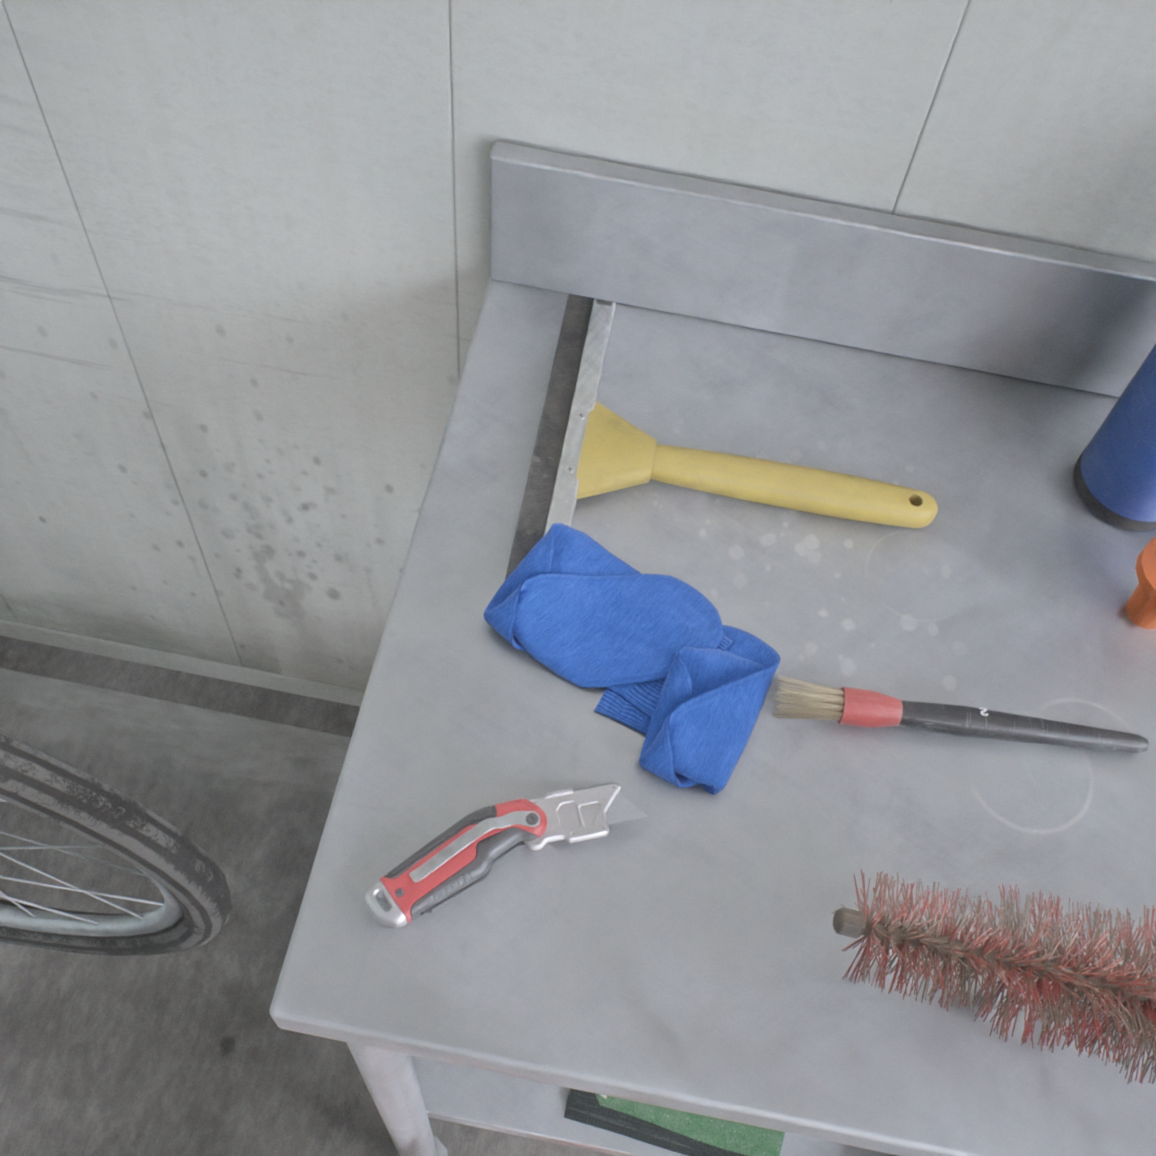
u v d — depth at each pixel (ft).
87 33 2.856
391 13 2.674
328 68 2.821
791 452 2.997
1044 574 2.879
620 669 2.654
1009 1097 2.308
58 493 4.618
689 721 2.569
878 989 2.387
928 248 2.857
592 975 2.361
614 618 2.721
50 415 4.194
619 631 2.704
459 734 2.581
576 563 2.754
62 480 4.535
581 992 2.345
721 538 2.863
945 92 2.599
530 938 2.387
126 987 5.042
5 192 3.343
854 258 2.920
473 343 3.092
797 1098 2.280
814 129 2.731
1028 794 2.607
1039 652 2.776
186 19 2.777
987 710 2.635
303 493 4.323
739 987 2.370
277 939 5.178
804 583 2.820
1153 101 2.533
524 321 3.137
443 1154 4.806
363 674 5.461
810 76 2.623
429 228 3.180
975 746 2.652
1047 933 2.213
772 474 2.865
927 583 2.844
